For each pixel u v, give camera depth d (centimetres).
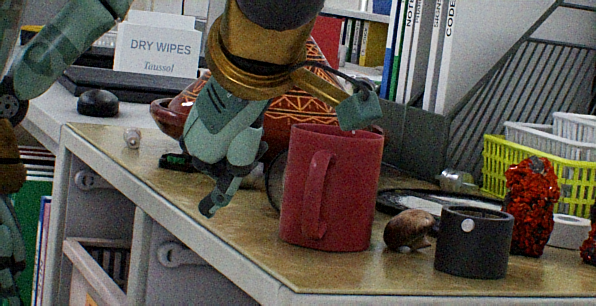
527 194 113.4
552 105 159.0
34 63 122.5
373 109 76.3
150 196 124.9
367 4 1067.8
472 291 97.2
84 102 178.5
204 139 84.2
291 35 77.4
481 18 155.4
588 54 164.1
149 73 244.5
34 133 198.1
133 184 130.9
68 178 164.3
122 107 195.3
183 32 245.4
